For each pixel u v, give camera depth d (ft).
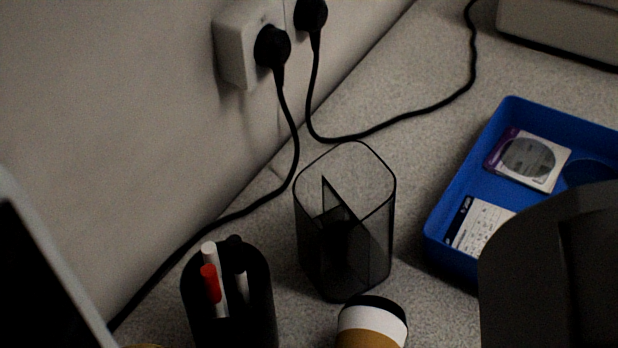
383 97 2.870
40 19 1.521
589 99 2.783
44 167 1.677
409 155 2.603
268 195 2.462
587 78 2.884
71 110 1.692
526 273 1.081
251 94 2.409
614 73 2.898
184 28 1.967
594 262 0.961
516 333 1.082
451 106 2.801
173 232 2.269
